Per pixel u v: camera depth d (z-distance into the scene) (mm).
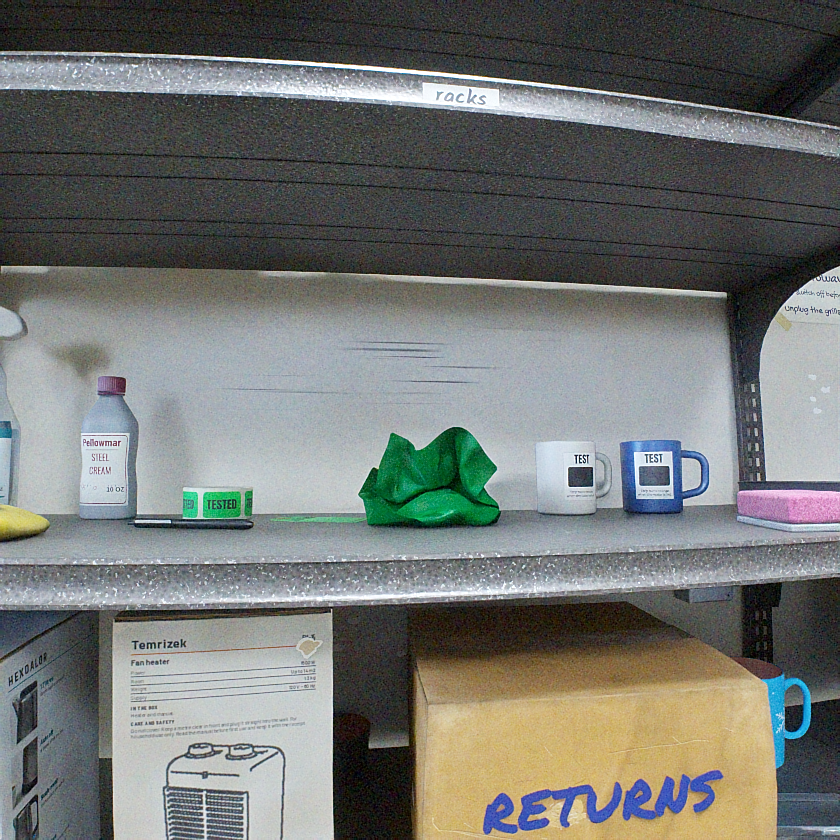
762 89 800
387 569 373
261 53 741
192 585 354
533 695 420
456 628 611
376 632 792
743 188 562
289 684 449
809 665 884
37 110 421
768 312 839
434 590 375
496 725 410
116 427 653
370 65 770
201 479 780
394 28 701
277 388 809
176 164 513
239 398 799
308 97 395
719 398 910
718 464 897
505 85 422
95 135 461
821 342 952
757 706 428
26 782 402
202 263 766
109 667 735
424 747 413
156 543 430
